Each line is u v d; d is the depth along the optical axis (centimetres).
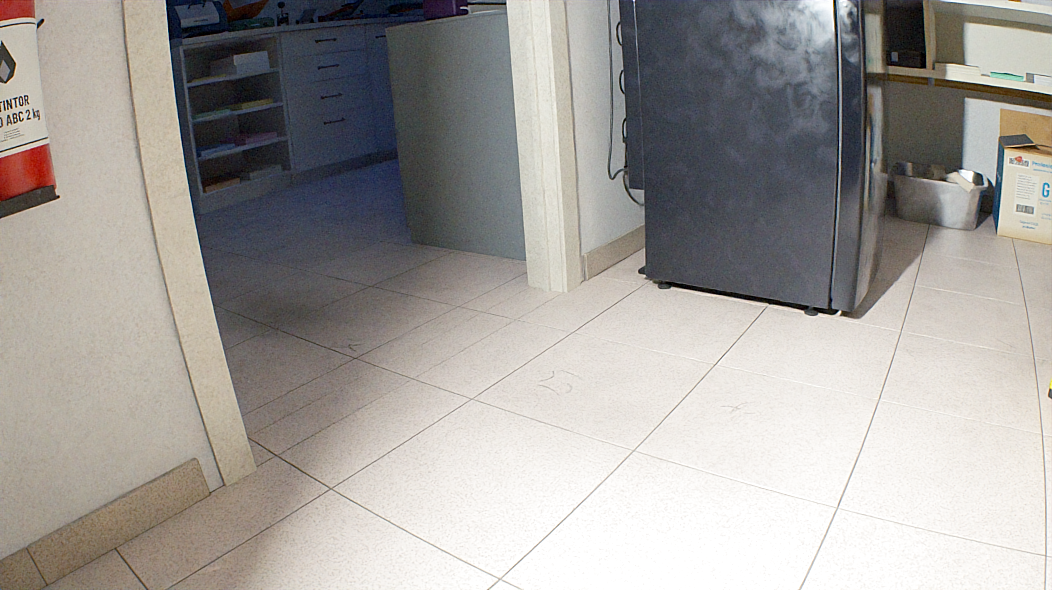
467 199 200.4
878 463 89.2
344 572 79.4
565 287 167.8
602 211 177.6
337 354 143.3
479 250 204.2
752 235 142.1
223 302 182.1
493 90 180.7
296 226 262.8
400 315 162.2
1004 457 83.4
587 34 159.0
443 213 208.6
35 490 71.5
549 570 78.2
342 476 100.1
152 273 84.0
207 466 95.4
